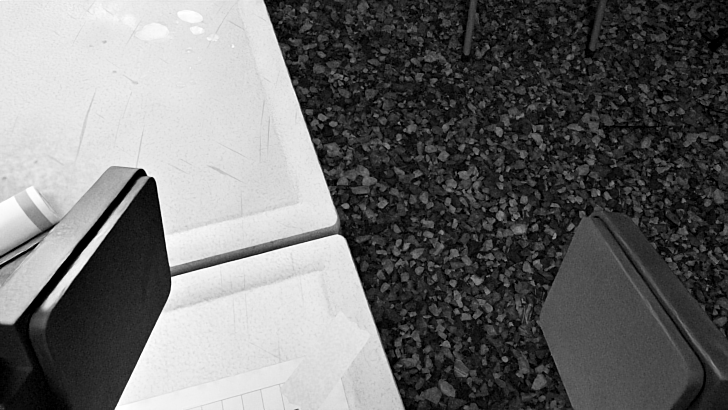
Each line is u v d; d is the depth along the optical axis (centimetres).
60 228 7.0
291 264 30.8
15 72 35.2
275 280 30.3
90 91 35.1
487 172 125.6
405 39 145.3
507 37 150.3
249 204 32.4
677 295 7.2
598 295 8.5
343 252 31.6
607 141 135.7
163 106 35.2
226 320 28.8
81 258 6.7
